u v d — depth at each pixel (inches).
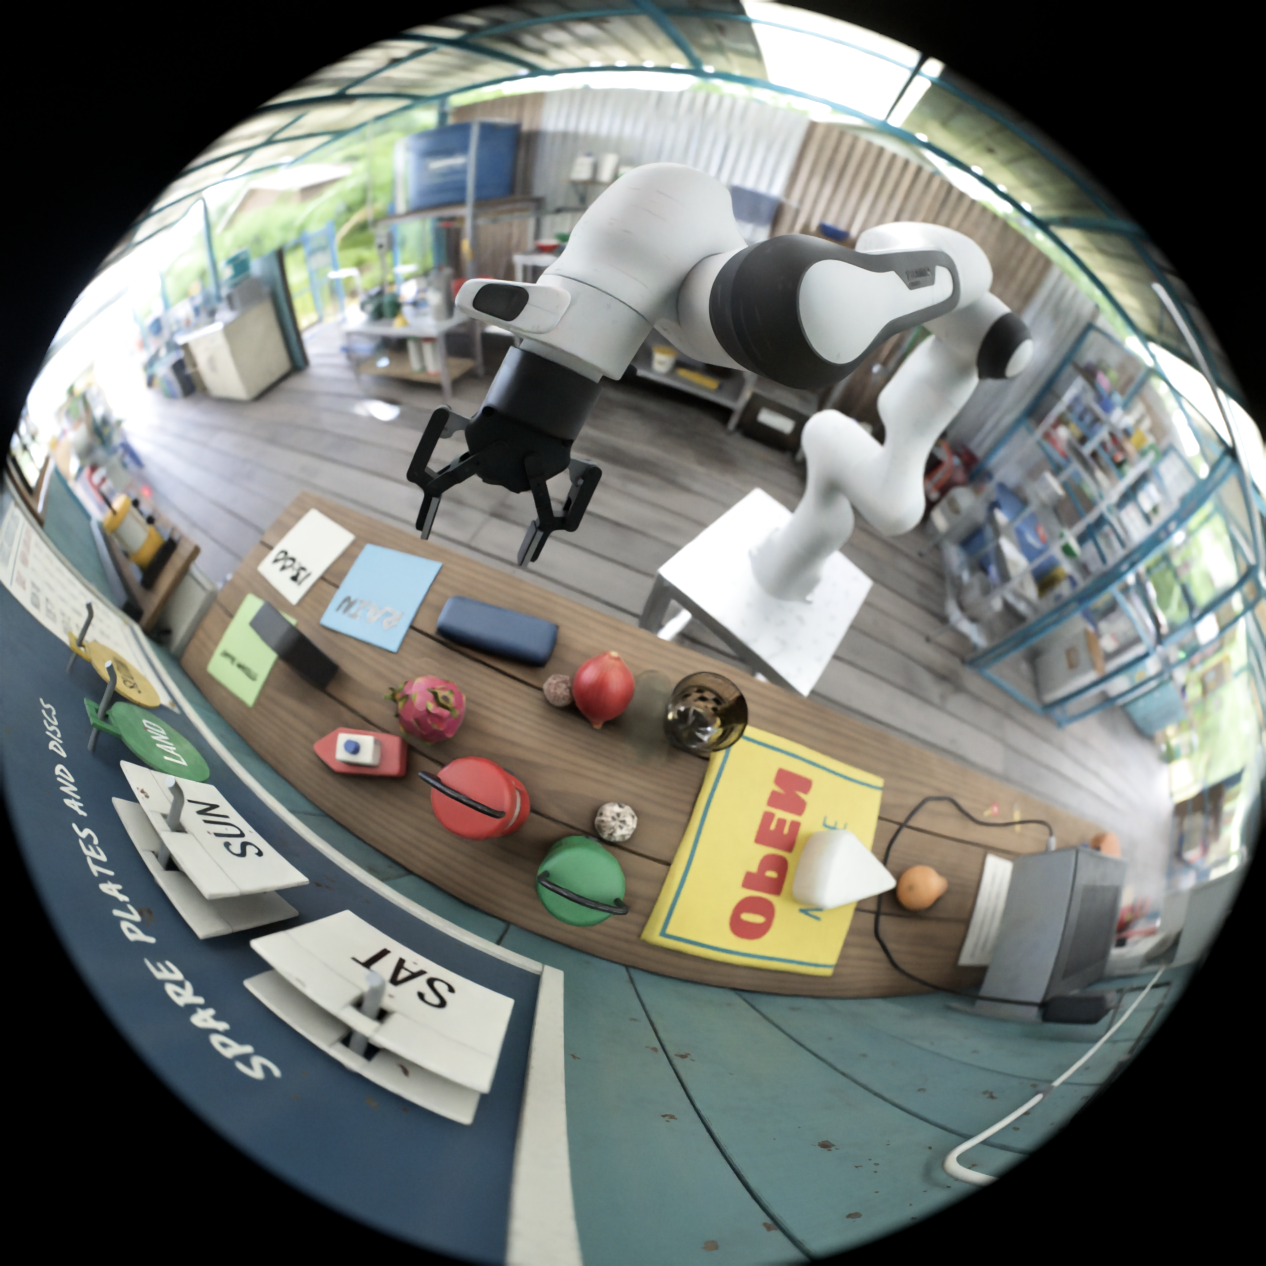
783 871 16.75
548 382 8.44
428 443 9.17
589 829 16.62
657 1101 4.37
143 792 2.58
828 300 5.44
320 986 2.56
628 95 26.48
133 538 10.45
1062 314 31.14
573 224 65.17
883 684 63.47
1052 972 6.40
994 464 73.06
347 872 9.08
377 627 18.76
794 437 81.86
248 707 15.25
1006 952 9.84
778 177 41.52
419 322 63.77
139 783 2.62
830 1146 2.30
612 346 8.15
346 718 16.54
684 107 28.57
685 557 33.01
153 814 2.49
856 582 35.62
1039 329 39.40
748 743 19.45
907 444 17.97
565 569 62.72
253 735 14.73
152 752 4.06
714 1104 4.43
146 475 55.77
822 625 32.44
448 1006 3.81
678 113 30.50
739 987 13.86
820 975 14.20
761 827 17.65
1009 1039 4.56
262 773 12.87
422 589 20.18
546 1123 2.53
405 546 21.37
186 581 16.99
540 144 41.80
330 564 19.91
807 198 44.11
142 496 15.08
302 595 18.63
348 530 21.22
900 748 20.84
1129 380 27.11
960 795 19.97
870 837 18.04
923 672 66.49
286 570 19.04
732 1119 3.80
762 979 14.13
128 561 12.74
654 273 7.08
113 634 6.61
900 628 70.10
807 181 39.82
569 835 16.35
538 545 12.76
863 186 35.12
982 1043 5.21
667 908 15.32
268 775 13.29
